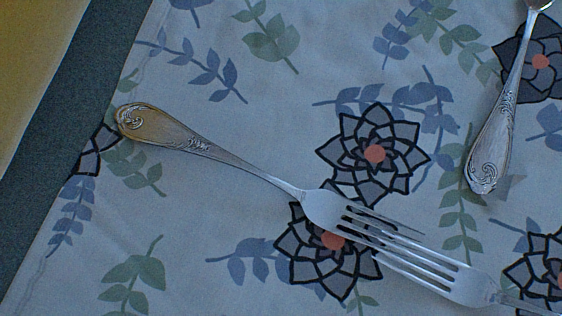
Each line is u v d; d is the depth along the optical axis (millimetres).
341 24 606
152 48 601
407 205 566
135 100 589
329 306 546
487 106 586
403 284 550
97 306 547
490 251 556
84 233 561
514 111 574
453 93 589
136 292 549
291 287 550
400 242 558
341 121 584
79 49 601
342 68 595
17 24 509
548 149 577
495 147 569
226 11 609
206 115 585
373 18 607
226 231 561
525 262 554
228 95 590
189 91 591
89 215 565
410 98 588
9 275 554
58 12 539
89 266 555
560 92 589
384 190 569
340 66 596
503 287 549
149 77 594
